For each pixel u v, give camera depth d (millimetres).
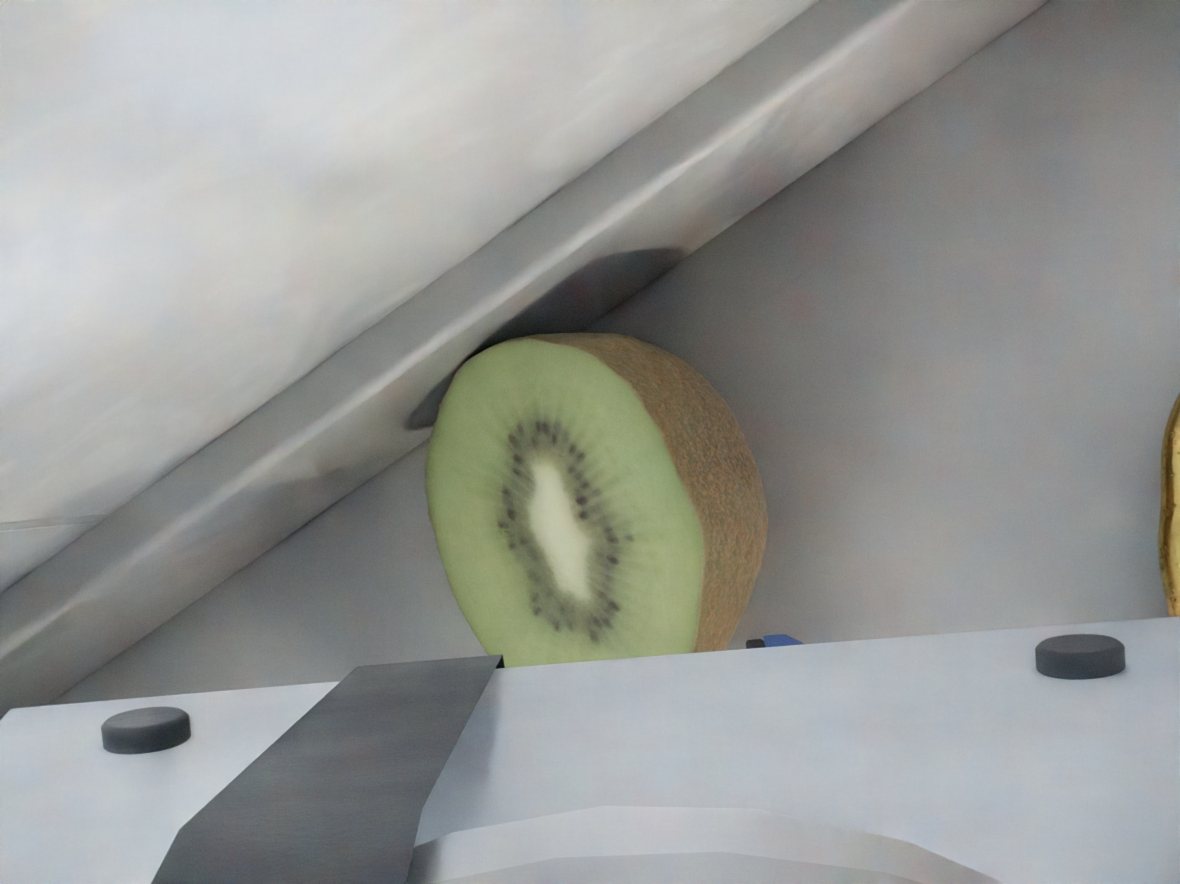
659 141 342
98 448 337
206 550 392
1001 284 377
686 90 337
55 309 278
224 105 250
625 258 369
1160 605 370
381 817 110
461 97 288
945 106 379
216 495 367
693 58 325
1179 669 167
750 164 360
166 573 391
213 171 265
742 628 392
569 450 361
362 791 117
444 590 409
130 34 223
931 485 381
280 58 247
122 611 398
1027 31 374
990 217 377
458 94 287
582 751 159
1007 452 377
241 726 172
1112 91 370
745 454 367
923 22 341
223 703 179
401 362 356
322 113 268
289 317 330
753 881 92
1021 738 154
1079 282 373
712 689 172
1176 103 367
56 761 168
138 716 170
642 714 167
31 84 222
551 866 94
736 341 391
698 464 353
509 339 375
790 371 388
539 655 374
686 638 355
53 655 400
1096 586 373
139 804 156
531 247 349
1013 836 136
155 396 329
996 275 377
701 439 357
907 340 382
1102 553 372
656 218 358
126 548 372
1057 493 375
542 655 374
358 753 132
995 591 378
